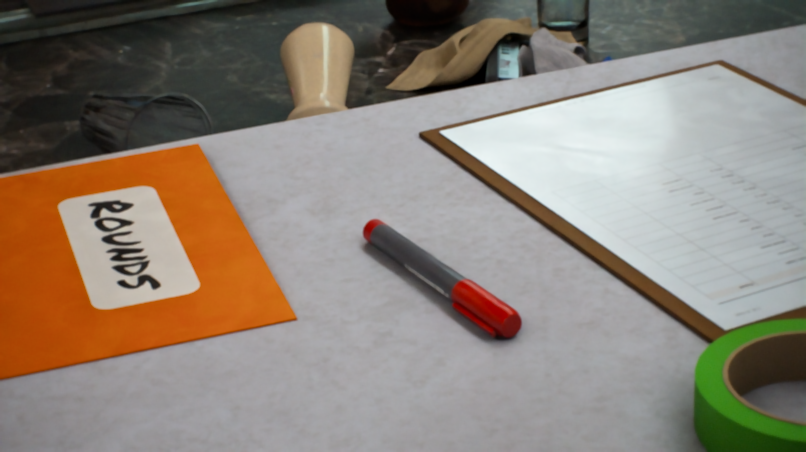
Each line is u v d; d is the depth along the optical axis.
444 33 1.957
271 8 2.077
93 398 0.791
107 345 0.834
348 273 0.893
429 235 0.929
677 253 0.884
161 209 0.967
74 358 0.824
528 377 0.787
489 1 2.054
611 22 1.959
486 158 1.011
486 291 0.836
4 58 1.963
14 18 2.001
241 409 0.775
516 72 1.725
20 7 2.122
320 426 0.758
